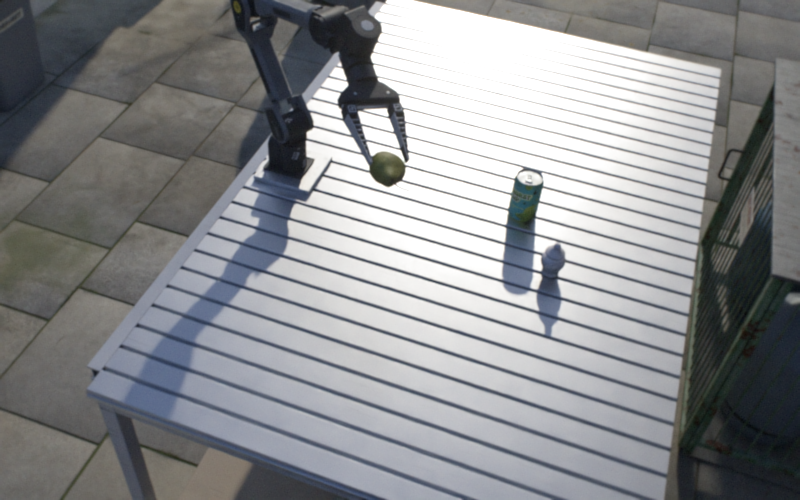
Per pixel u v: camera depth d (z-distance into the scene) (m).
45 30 3.844
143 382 1.509
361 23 1.465
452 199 1.901
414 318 1.644
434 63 2.315
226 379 1.513
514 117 2.145
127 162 3.180
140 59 3.702
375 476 1.384
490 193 1.922
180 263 1.722
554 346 1.601
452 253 1.774
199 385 1.501
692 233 1.852
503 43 2.409
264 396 1.498
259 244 1.768
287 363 1.545
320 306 1.650
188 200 3.038
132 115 3.398
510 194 1.930
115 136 3.293
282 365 1.541
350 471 1.389
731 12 4.255
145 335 1.578
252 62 3.723
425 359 1.565
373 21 1.476
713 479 2.299
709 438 2.385
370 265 1.738
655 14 4.214
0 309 2.628
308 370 1.535
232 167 3.185
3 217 2.931
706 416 2.210
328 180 1.931
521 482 1.388
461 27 2.465
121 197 3.034
